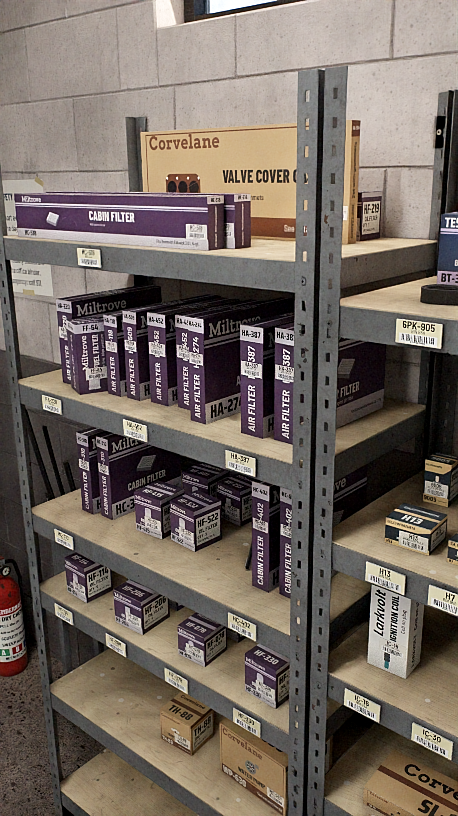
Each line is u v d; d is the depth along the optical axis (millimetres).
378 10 1437
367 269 1253
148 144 1660
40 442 2604
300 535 1280
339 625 1424
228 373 1477
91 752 2435
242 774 1697
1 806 2231
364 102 1501
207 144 1553
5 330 1738
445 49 1371
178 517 1680
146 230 1400
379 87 1472
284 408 1335
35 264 2368
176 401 1587
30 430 2186
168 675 1632
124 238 1444
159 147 1641
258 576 1508
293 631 1347
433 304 1111
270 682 1485
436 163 1425
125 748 1838
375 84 1476
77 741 2483
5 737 2504
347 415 1445
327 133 1061
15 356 1740
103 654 2187
